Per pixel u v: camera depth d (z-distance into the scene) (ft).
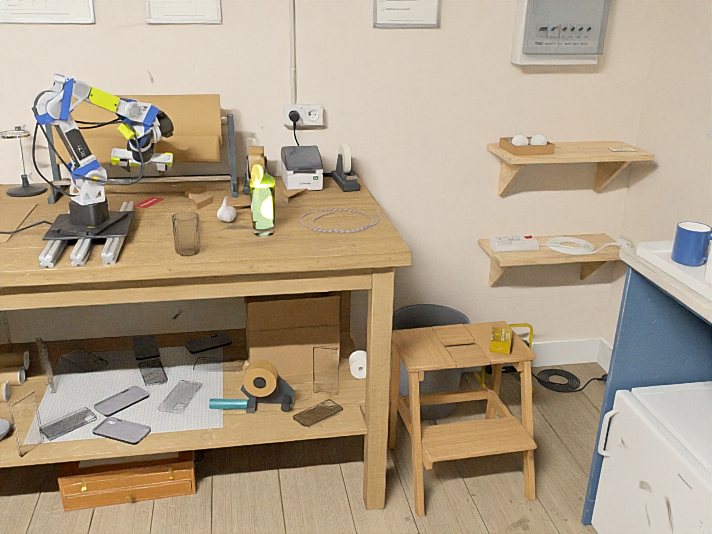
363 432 6.774
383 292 6.179
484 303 9.352
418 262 8.945
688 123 7.793
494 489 7.444
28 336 8.415
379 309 6.238
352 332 9.171
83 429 6.683
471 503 7.237
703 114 7.538
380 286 6.151
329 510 7.109
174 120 7.037
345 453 7.972
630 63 8.411
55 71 7.340
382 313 6.259
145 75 7.510
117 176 7.869
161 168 6.472
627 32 8.256
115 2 7.188
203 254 5.808
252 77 7.711
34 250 5.831
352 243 6.108
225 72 7.641
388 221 6.688
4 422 6.601
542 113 8.461
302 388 7.420
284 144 8.060
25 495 7.239
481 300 9.326
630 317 6.074
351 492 7.365
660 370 6.361
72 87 5.536
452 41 7.940
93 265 5.548
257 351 7.484
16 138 6.878
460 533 6.840
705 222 7.598
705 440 5.594
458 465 7.805
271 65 7.697
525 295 9.416
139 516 6.985
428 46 7.915
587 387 9.362
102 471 6.961
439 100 8.178
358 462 7.826
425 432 7.106
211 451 7.966
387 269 6.099
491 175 8.657
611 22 8.176
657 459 5.691
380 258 5.920
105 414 6.862
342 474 7.636
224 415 6.937
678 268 5.252
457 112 8.271
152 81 7.544
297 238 6.204
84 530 6.795
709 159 7.481
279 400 7.126
